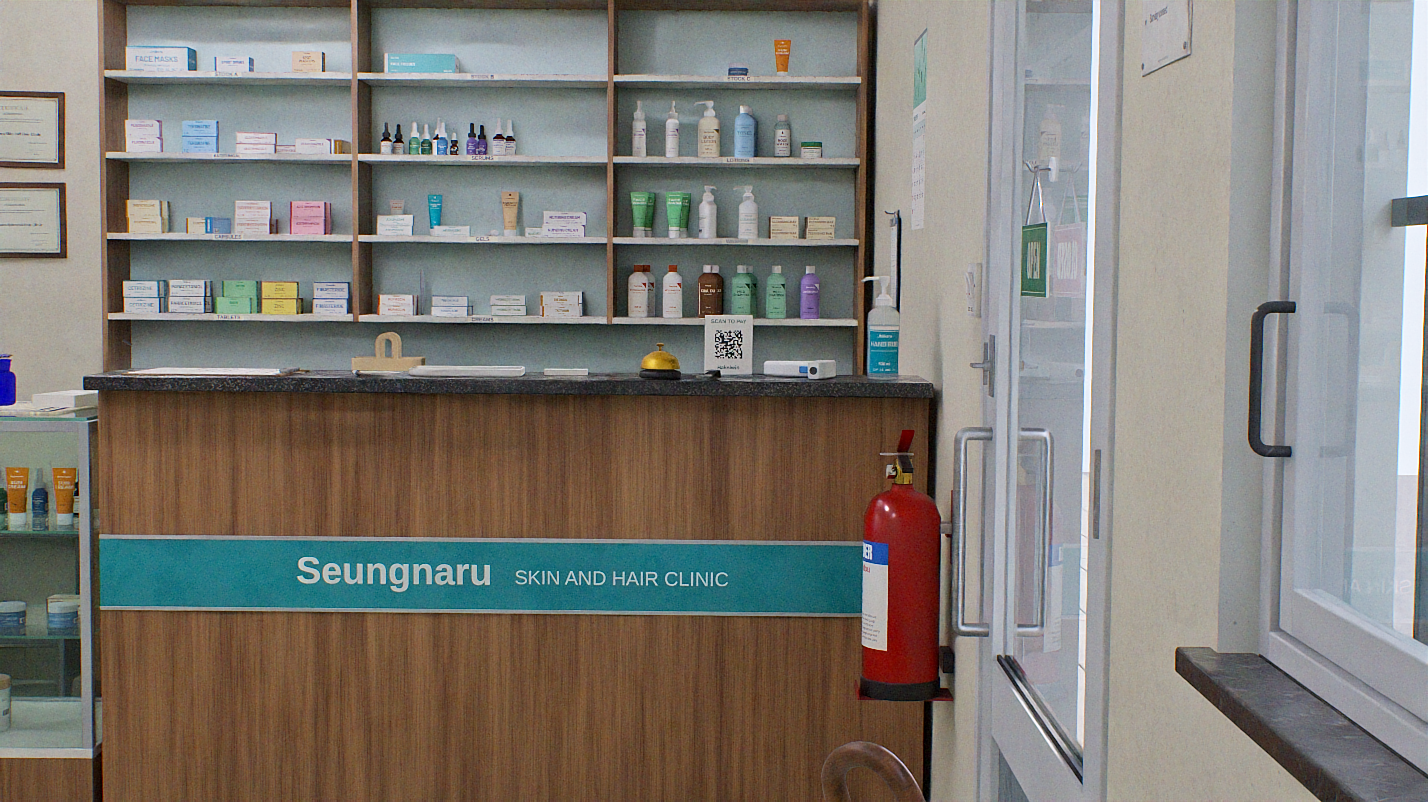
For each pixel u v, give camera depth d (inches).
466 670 155.12
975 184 131.09
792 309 232.70
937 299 154.68
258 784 155.92
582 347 233.27
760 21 230.36
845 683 154.89
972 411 131.55
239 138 225.81
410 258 232.72
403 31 230.85
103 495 154.42
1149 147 76.36
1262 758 59.47
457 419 153.72
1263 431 64.53
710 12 230.35
